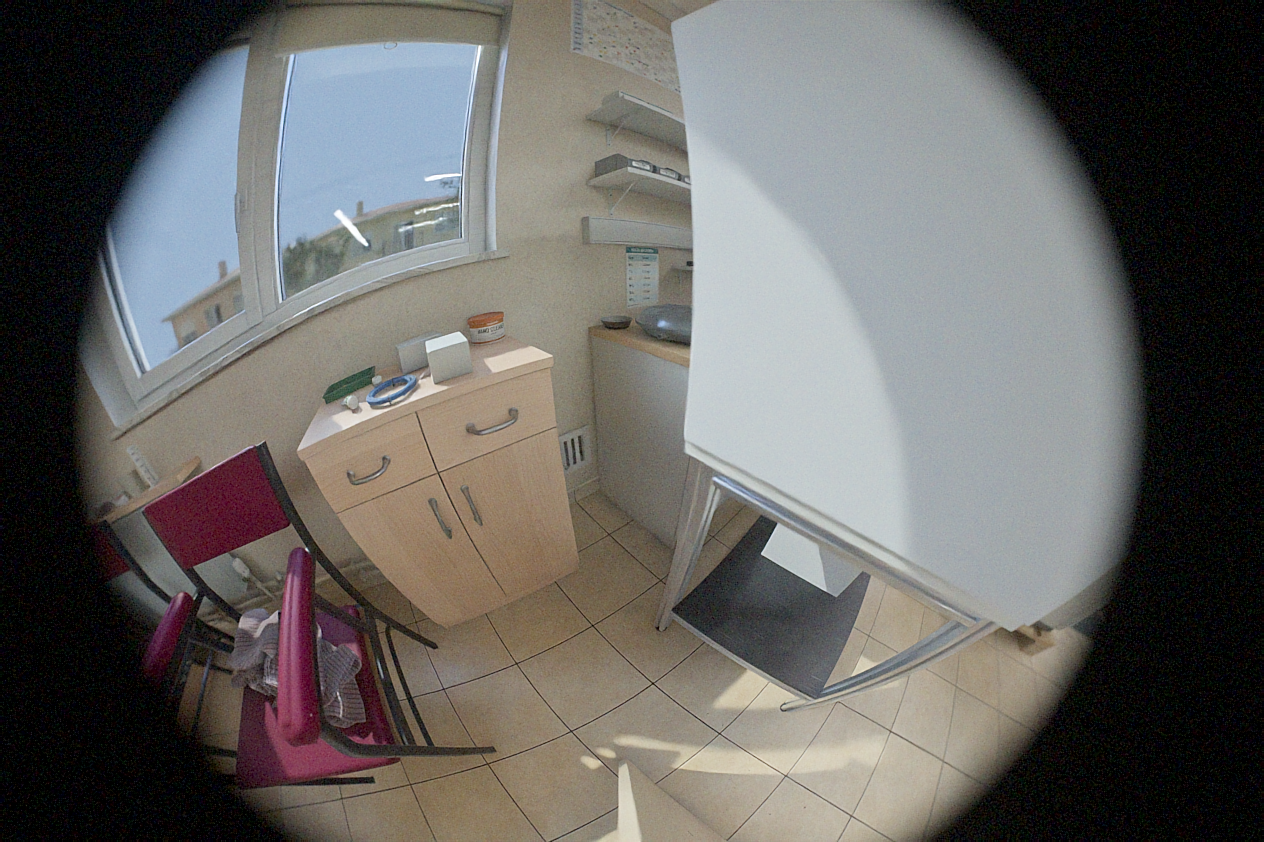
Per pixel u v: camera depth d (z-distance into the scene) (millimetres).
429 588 588
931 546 130
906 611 463
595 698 537
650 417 932
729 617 584
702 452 395
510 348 664
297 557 216
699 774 250
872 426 193
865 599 622
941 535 120
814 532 290
